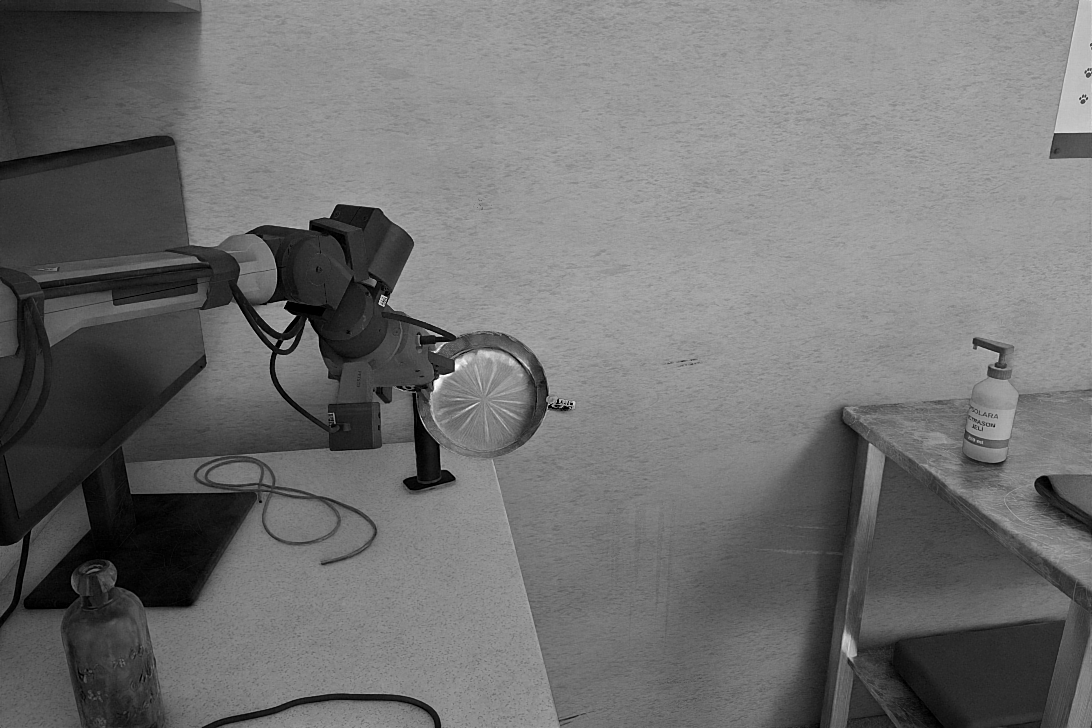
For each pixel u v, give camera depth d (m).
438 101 1.163
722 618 1.544
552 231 1.251
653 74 1.201
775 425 1.428
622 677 1.549
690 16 1.184
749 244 1.312
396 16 1.119
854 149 1.290
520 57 1.163
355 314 0.711
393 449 1.264
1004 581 1.633
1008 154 1.337
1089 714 0.992
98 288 0.500
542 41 1.161
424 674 0.790
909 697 1.435
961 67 1.277
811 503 1.494
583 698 1.549
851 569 1.471
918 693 1.423
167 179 1.043
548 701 0.755
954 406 1.420
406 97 1.154
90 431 0.849
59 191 0.798
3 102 1.064
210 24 1.084
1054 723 1.010
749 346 1.370
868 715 1.688
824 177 1.297
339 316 0.712
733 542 1.492
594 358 1.330
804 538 1.516
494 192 1.217
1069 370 1.495
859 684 1.656
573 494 1.404
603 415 1.366
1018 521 1.055
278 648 0.826
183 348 1.085
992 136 1.323
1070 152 1.354
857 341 1.402
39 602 0.882
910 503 1.531
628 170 1.241
